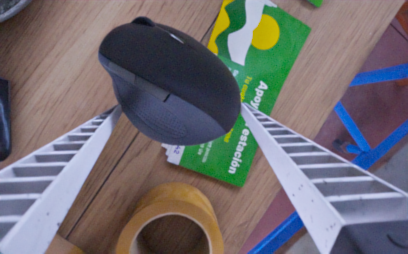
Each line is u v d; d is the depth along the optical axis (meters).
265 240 0.823
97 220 0.233
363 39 0.256
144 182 0.236
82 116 0.226
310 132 0.254
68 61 0.222
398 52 1.062
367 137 1.066
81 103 0.225
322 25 0.250
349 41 0.254
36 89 0.220
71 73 0.223
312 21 0.248
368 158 0.356
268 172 0.251
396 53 1.061
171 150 0.234
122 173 0.233
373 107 1.061
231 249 0.251
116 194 0.234
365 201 0.072
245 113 0.153
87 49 0.223
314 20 0.248
